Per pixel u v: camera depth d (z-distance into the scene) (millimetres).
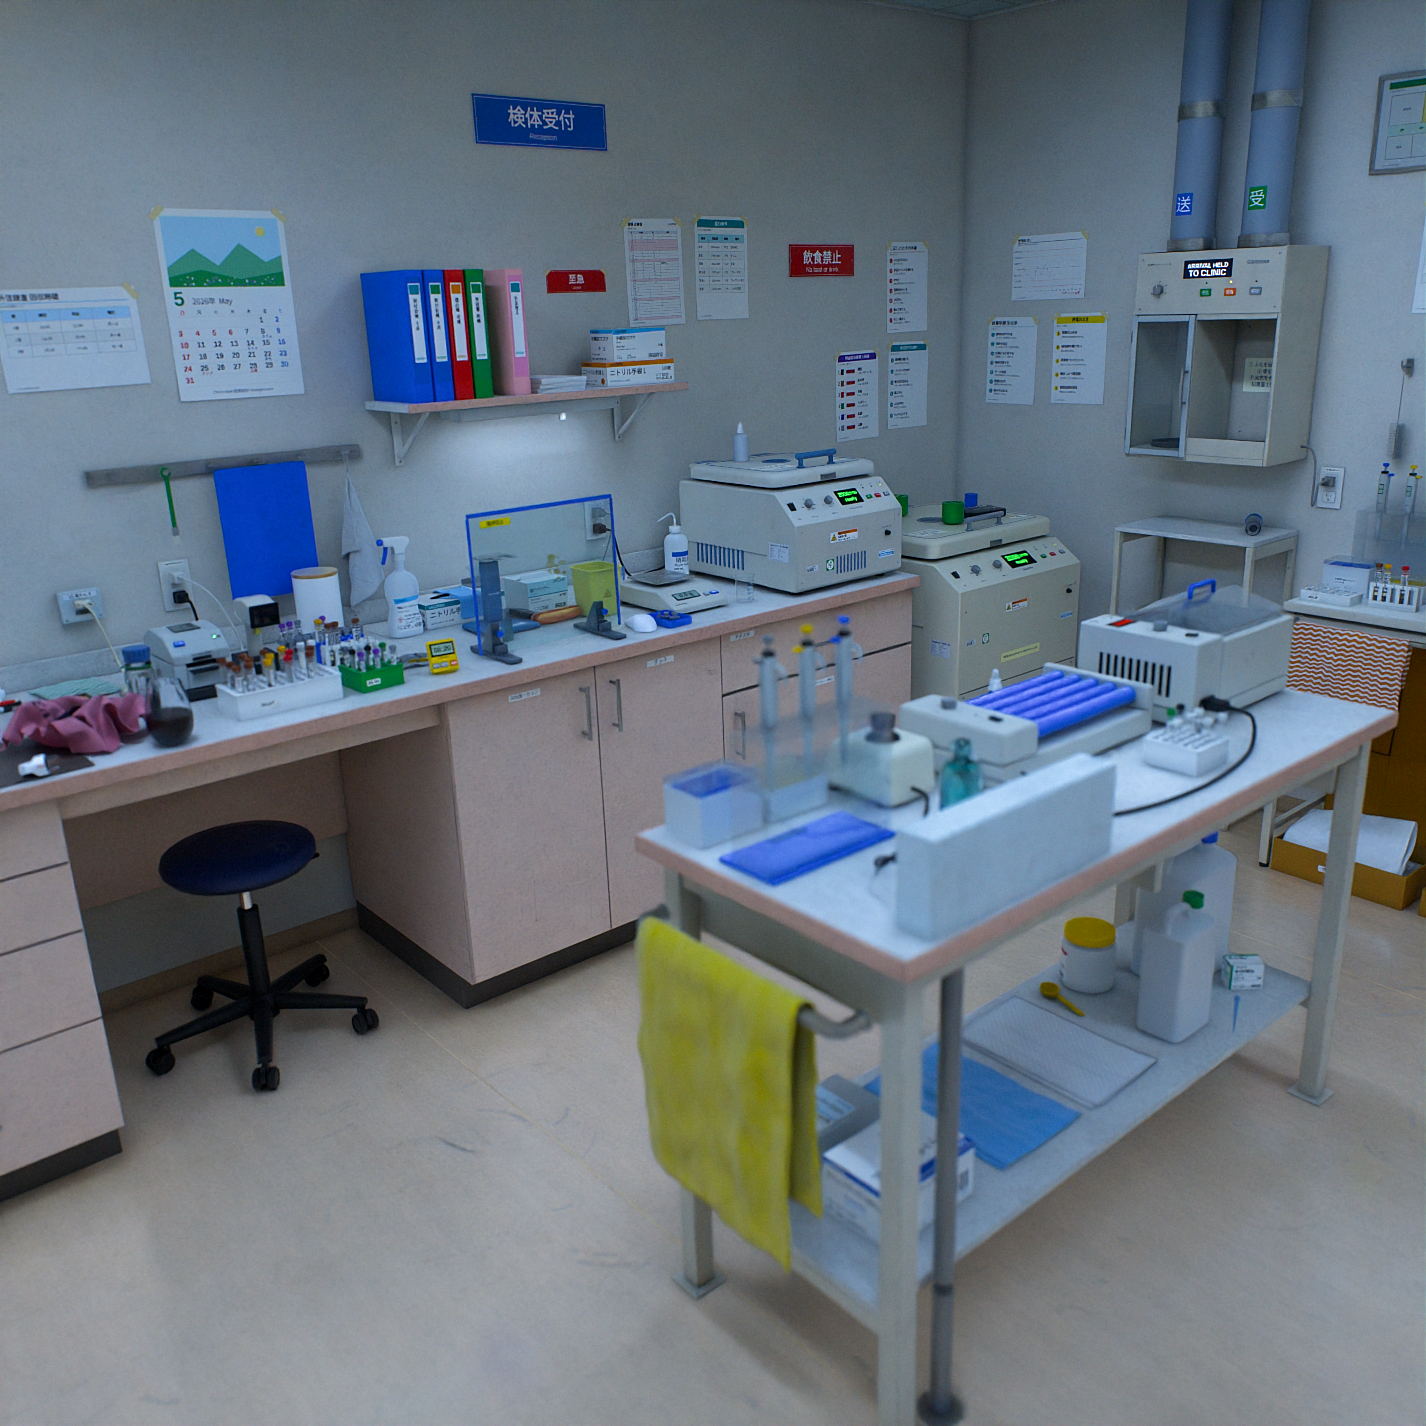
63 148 2685
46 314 2730
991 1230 1974
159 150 2804
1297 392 3665
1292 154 3498
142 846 3078
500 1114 2699
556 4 3339
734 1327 2118
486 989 3135
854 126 4100
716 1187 1879
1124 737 2269
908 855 1599
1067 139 4155
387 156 3136
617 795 3185
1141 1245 2269
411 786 3051
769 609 3368
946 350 4619
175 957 3229
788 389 4162
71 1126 2468
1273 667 2481
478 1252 2306
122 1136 2668
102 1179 2536
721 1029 1780
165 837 3110
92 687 2841
